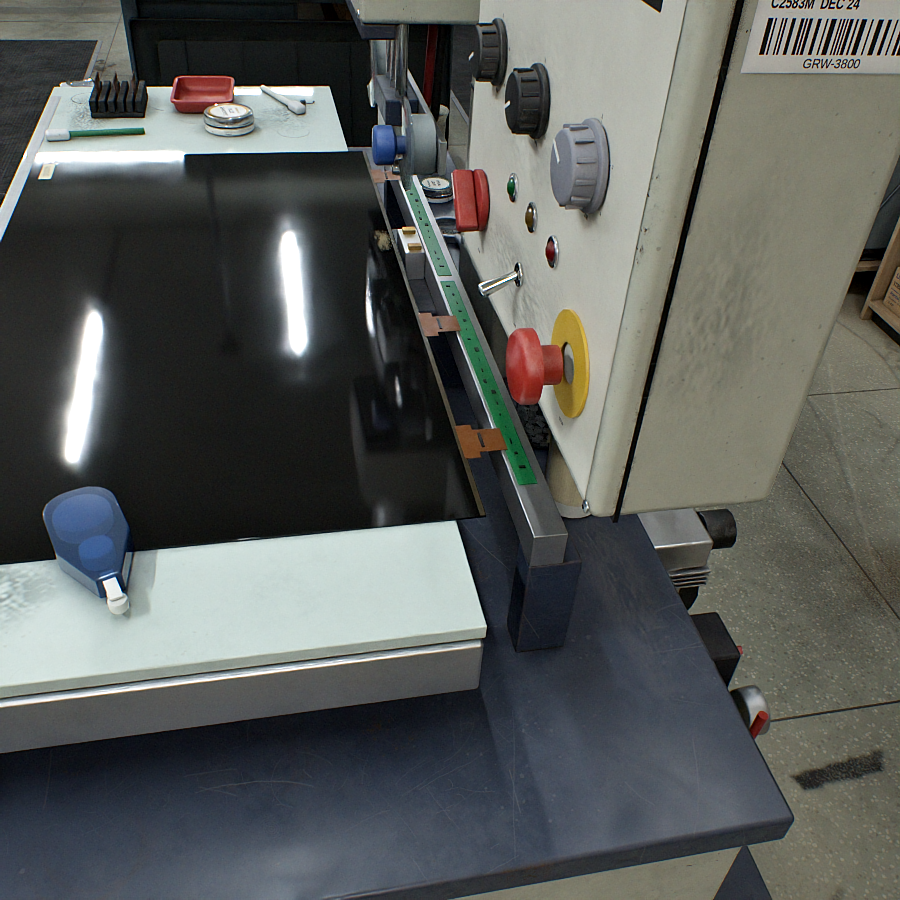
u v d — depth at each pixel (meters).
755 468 0.479
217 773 0.614
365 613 0.565
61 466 0.654
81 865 0.560
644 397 0.430
